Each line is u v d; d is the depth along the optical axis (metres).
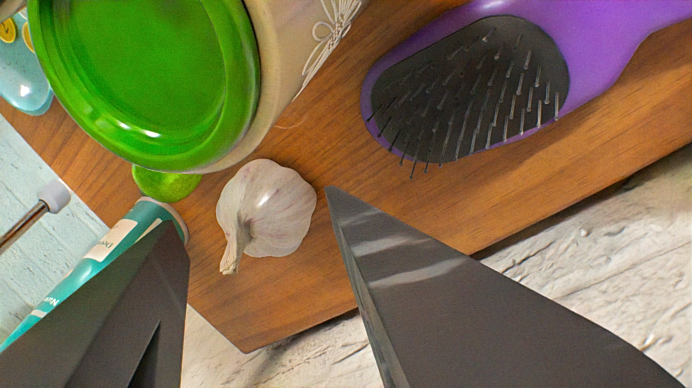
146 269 0.082
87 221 1.389
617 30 0.207
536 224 0.326
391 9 0.260
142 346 0.076
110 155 0.402
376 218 0.079
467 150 0.266
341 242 0.088
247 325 0.458
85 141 0.405
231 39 0.127
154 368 0.079
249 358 0.521
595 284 0.245
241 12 0.126
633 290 0.221
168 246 0.092
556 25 0.216
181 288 0.095
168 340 0.086
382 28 0.267
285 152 0.335
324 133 0.316
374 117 0.273
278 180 0.315
